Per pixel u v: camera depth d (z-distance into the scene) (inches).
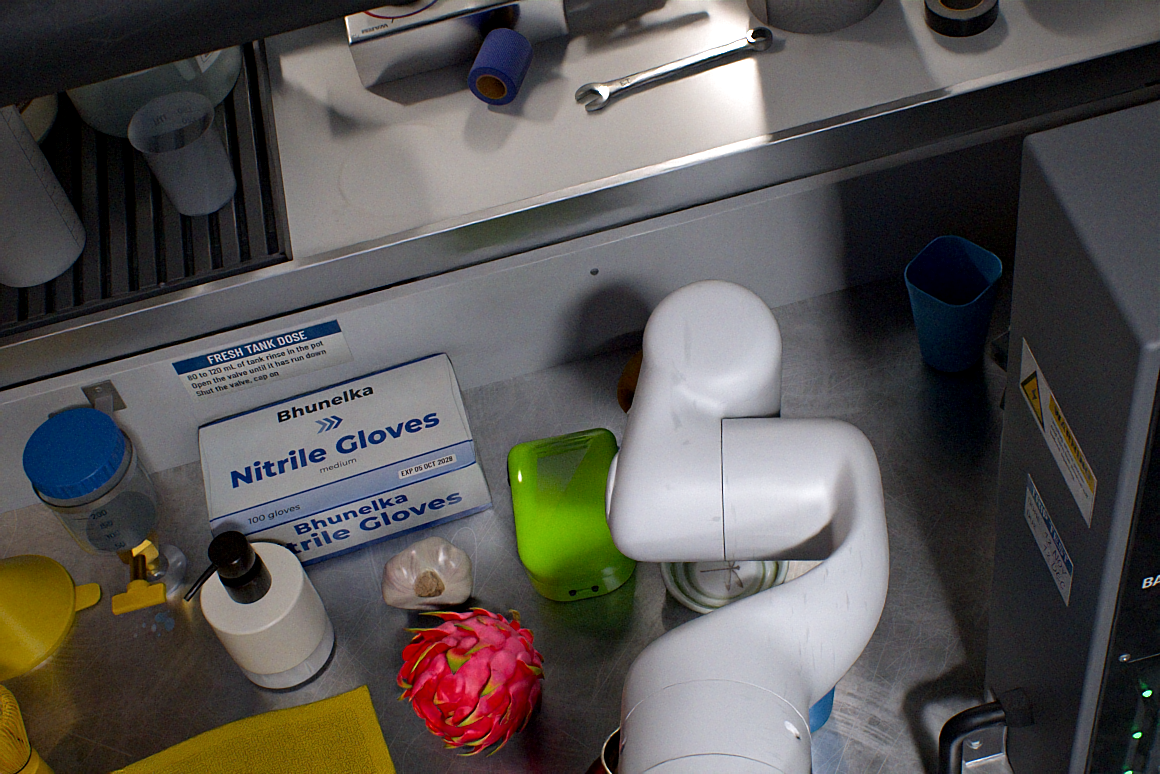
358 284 51.01
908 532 48.71
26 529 54.18
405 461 50.08
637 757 27.06
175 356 50.95
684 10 55.86
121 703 49.45
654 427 33.19
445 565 48.50
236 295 50.30
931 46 52.79
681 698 27.37
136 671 50.07
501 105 54.31
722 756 26.19
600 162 51.96
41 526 54.15
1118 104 51.09
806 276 54.06
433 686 44.58
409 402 51.51
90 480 46.18
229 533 45.70
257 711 48.52
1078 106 51.31
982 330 50.60
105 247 53.00
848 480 31.86
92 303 50.31
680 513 32.60
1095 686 34.07
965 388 51.58
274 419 51.97
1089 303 27.35
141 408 52.35
